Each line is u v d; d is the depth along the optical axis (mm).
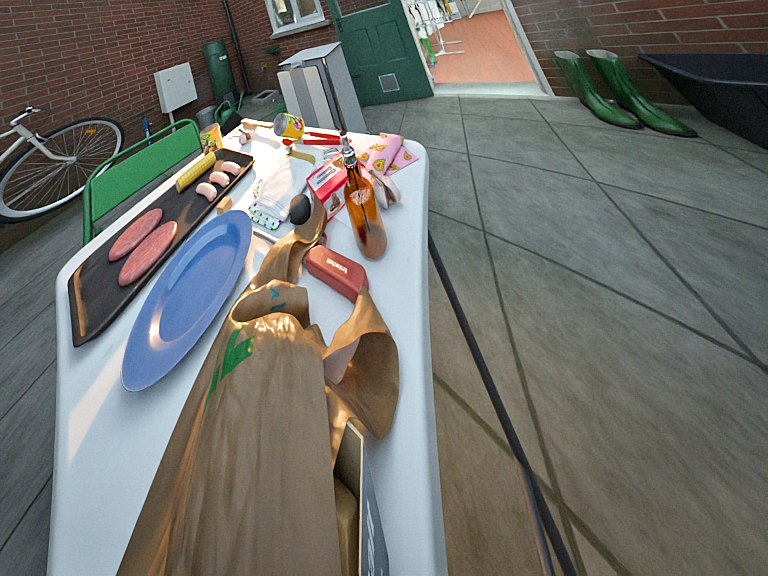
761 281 811
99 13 2724
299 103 1371
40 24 2368
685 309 764
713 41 1343
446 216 1038
